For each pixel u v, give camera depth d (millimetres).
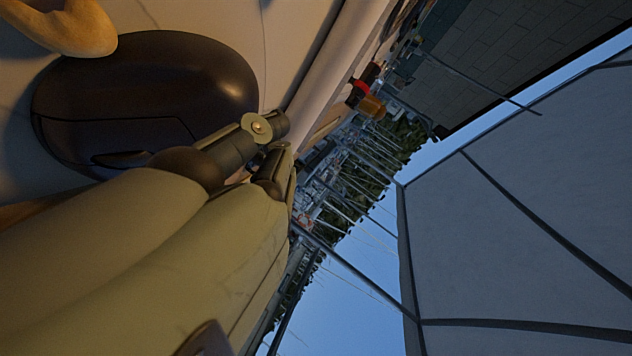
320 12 213
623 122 1885
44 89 86
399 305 1919
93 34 79
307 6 188
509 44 2664
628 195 1526
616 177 1628
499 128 2994
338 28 234
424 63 3024
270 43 171
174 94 105
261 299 56
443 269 2077
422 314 1983
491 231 1954
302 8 183
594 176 1712
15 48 80
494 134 2976
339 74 254
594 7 2416
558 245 1571
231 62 127
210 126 121
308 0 184
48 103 87
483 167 2660
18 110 89
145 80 98
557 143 2118
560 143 2096
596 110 2127
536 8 2499
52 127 90
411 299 2142
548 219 1714
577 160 1874
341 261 1943
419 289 2176
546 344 1336
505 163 2413
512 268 1648
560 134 2173
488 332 1536
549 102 2652
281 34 177
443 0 2680
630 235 1403
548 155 2088
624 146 1743
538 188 1929
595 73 2524
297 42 206
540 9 2495
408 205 3544
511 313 1504
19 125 91
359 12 227
